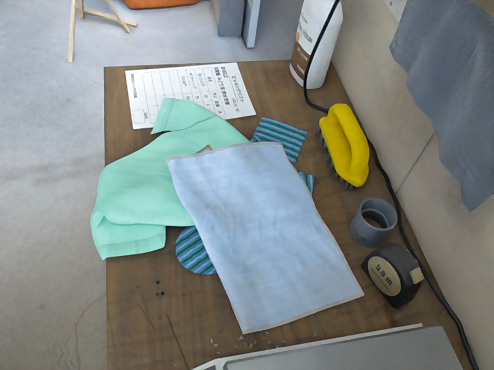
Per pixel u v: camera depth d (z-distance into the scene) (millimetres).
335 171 712
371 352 425
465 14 440
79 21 2110
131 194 611
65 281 1333
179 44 2085
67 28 2069
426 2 494
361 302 580
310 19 734
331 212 663
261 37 2187
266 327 541
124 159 678
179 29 2156
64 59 1936
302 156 725
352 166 654
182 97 778
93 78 1882
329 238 627
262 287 570
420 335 440
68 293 1311
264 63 861
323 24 719
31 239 1404
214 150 660
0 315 1253
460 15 446
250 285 563
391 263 546
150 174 646
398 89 671
